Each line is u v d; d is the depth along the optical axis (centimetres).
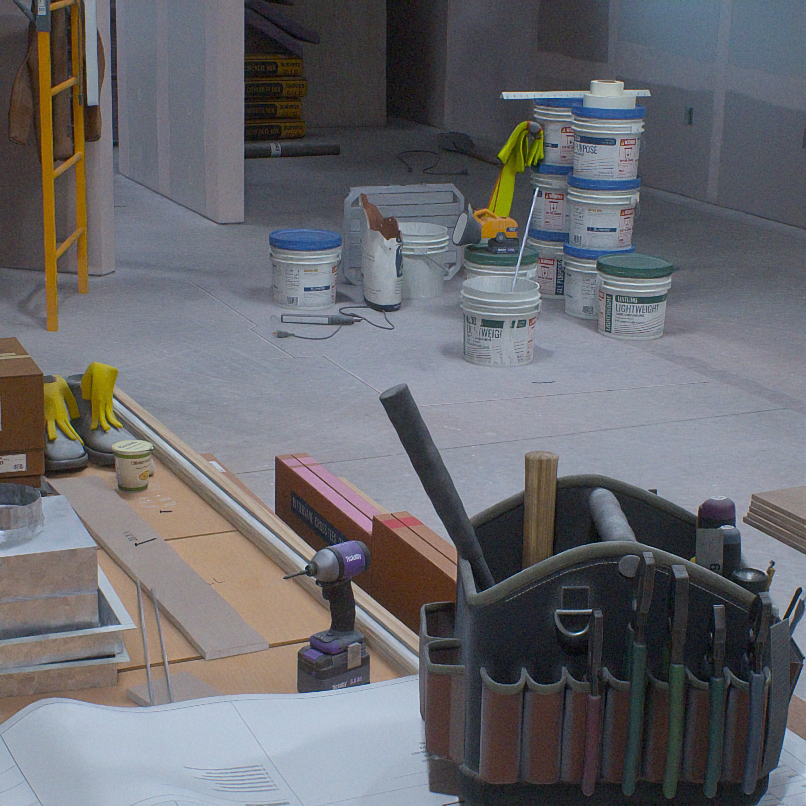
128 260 817.4
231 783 167.0
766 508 478.2
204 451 534.8
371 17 1327.1
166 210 953.6
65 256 781.4
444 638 167.4
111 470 420.5
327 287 726.6
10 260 790.9
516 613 157.7
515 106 1229.1
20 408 391.1
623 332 689.2
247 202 986.6
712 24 1007.1
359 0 1320.0
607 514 166.0
